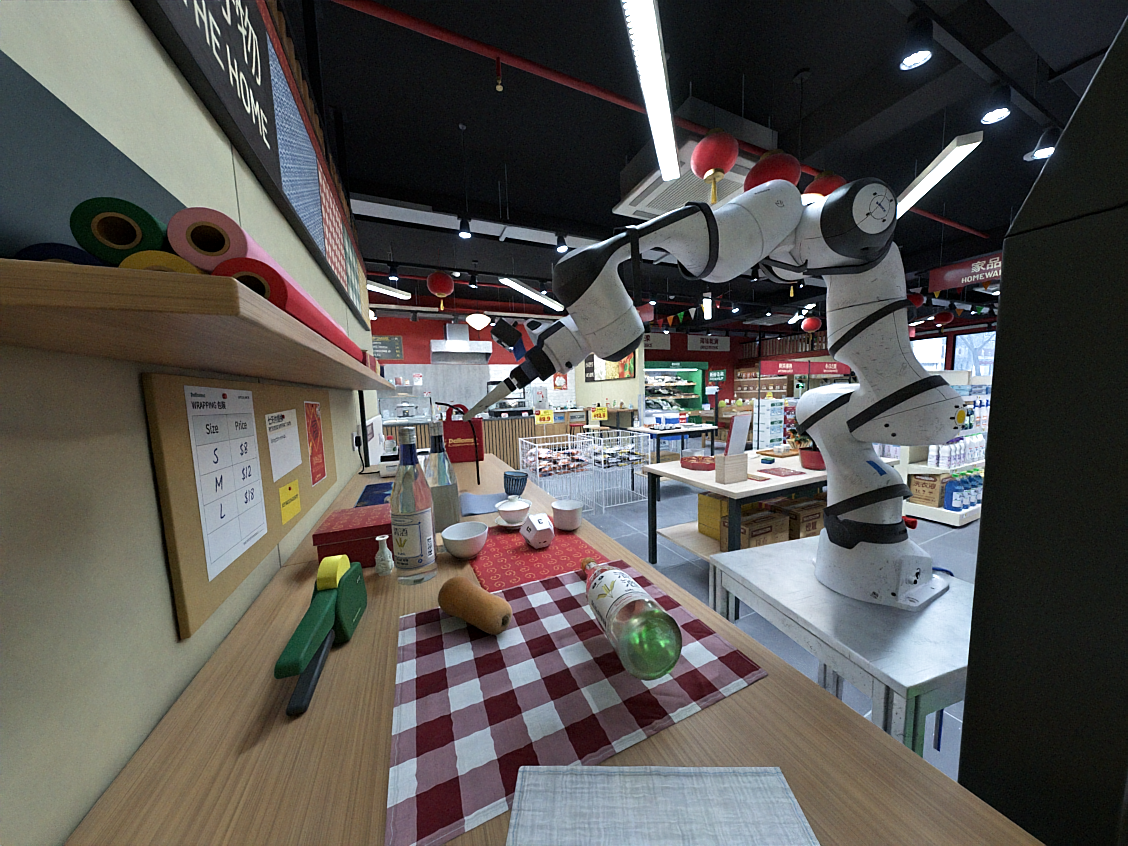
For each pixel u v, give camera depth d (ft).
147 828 0.950
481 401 2.006
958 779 1.126
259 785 1.050
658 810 0.953
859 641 1.725
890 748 1.100
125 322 0.675
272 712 1.297
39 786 0.888
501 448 17.259
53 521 0.972
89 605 1.057
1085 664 0.890
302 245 3.598
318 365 1.597
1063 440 0.898
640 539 9.700
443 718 1.249
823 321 34.465
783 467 7.558
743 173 8.304
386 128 8.472
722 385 33.724
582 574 2.212
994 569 1.023
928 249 16.936
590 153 9.589
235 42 2.114
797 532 7.148
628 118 8.400
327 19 6.004
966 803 0.949
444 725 1.222
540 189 11.202
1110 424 0.835
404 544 2.121
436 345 21.022
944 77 6.397
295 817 0.966
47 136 0.948
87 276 0.570
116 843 0.919
